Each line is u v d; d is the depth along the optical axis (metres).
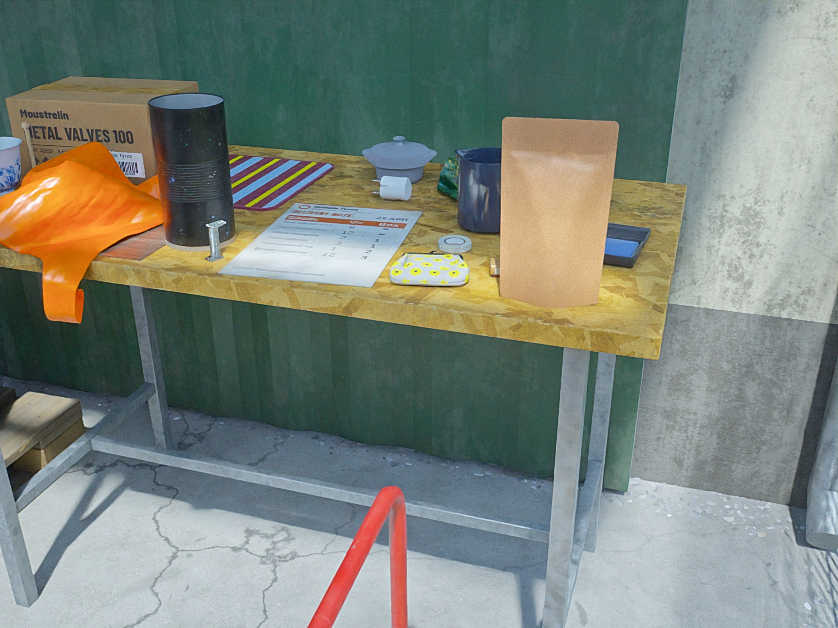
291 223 1.330
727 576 1.738
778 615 1.645
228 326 2.105
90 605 1.671
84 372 2.305
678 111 1.660
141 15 1.830
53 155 1.512
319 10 1.707
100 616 1.646
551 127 0.986
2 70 1.990
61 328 2.264
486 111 1.693
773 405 1.849
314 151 1.843
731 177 1.681
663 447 1.972
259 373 2.137
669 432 1.952
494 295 1.096
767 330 1.785
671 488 1.994
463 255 1.215
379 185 1.503
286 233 1.291
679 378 1.890
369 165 1.612
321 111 1.797
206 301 2.082
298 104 1.809
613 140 0.981
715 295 1.788
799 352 1.784
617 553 1.799
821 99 1.576
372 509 0.952
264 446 2.147
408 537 1.845
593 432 1.680
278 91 1.802
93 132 1.477
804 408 1.831
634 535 1.849
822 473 1.785
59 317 1.215
